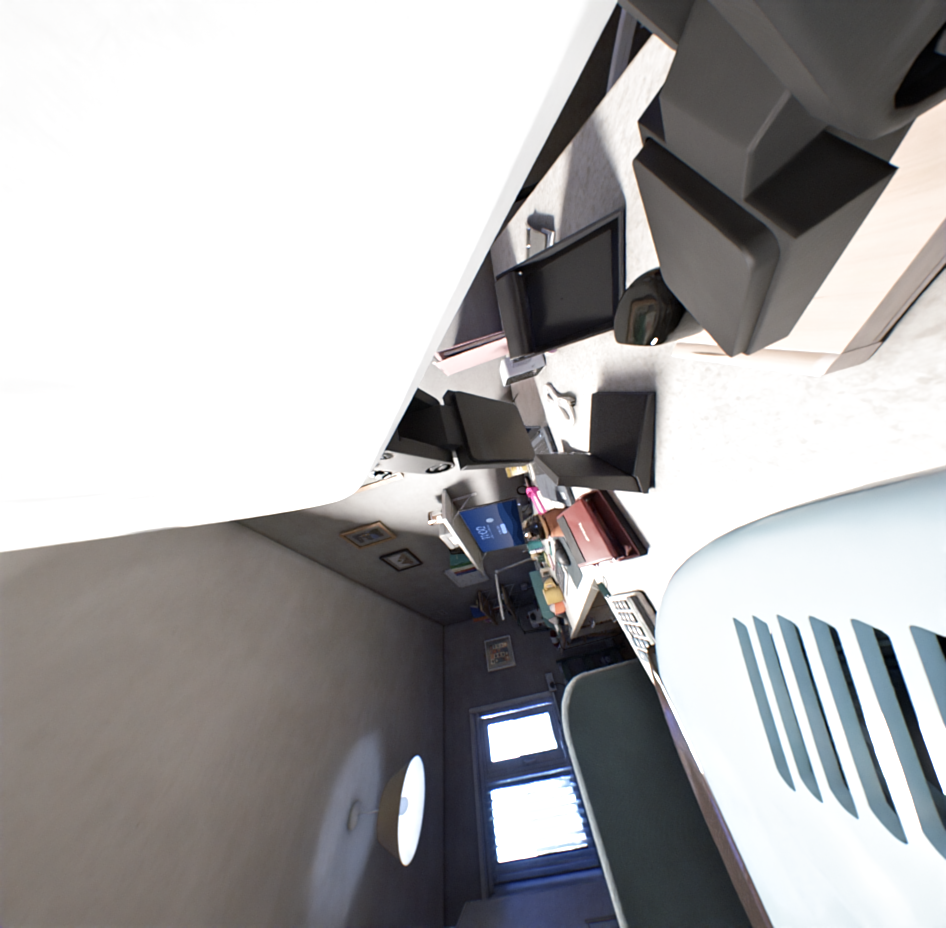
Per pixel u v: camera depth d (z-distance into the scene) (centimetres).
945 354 7.4
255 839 85.5
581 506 34.3
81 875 55.4
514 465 8.4
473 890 167.6
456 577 201.5
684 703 6.2
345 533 127.6
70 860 54.7
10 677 54.3
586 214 21.0
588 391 30.3
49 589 62.0
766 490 13.5
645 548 28.0
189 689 81.0
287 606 122.6
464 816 193.3
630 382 22.1
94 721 62.7
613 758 37.6
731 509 16.0
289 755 103.7
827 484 10.9
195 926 68.1
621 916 29.4
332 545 138.0
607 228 18.2
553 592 108.0
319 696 124.8
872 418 9.1
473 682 260.4
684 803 33.4
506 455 7.6
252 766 90.8
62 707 59.1
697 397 16.0
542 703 244.7
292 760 104.2
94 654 65.6
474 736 227.7
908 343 7.9
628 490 23.7
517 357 24.8
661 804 33.8
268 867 86.6
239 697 93.2
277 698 105.8
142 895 61.9
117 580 73.1
